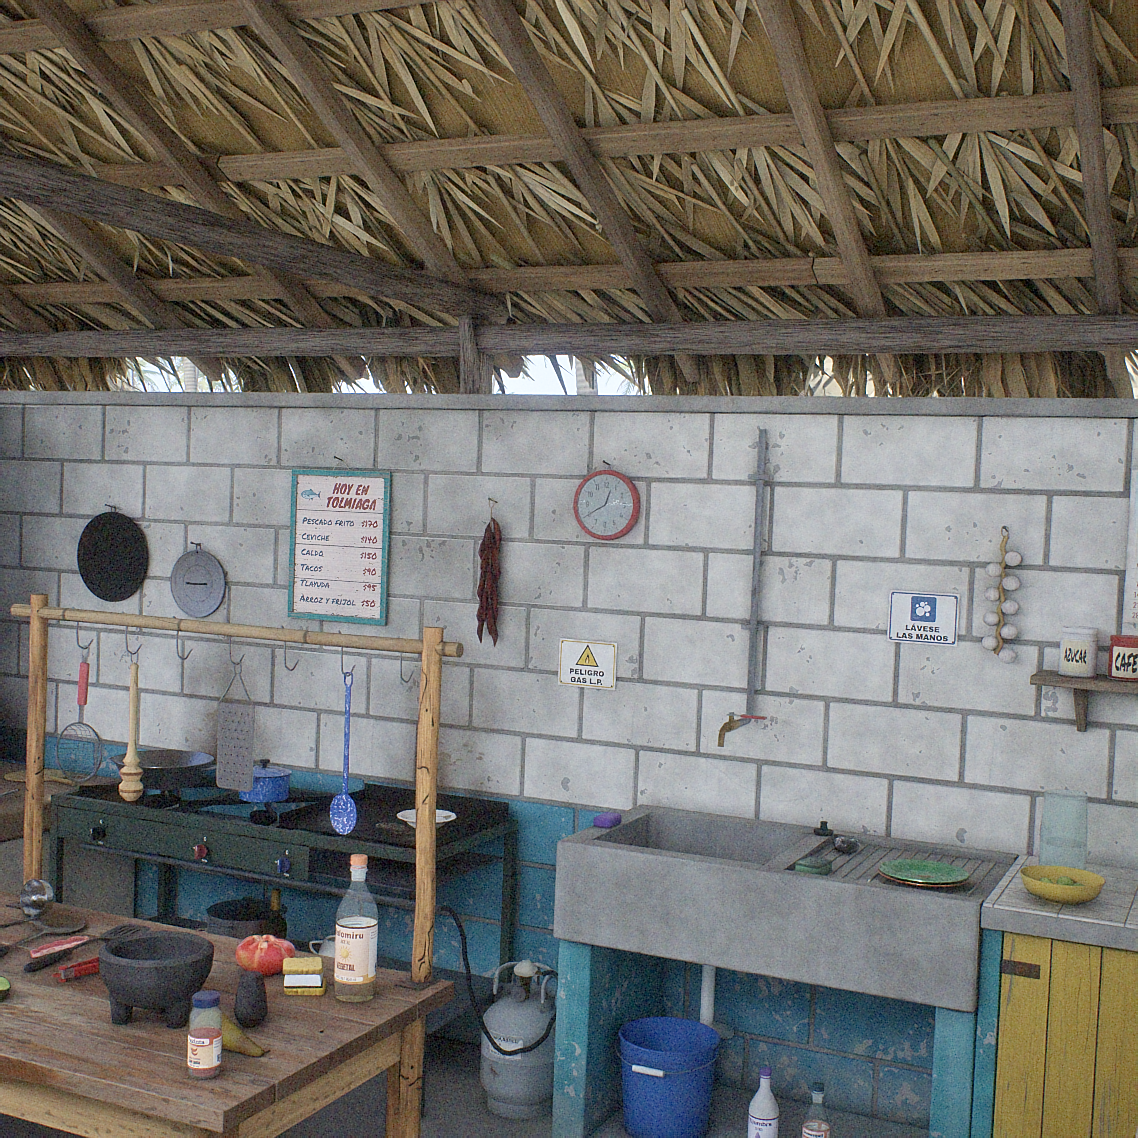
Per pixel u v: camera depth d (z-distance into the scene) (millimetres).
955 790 4231
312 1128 4225
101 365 6173
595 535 4646
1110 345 4208
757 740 4478
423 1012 2825
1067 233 4188
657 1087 4069
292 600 5160
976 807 4207
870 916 3708
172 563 5404
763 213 4464
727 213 4447
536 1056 4317
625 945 3994
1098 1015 3628
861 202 4325
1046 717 4125
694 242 4632
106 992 2788
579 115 4275
